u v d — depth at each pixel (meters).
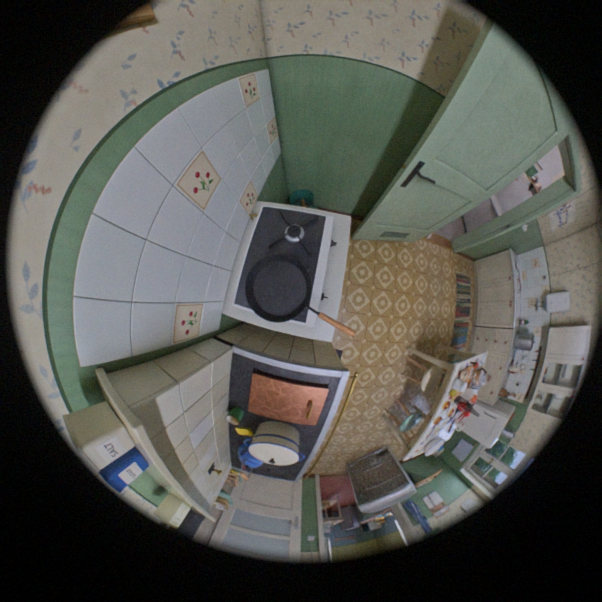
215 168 0.358
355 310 1.325
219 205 0.442
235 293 0.536
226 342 0.516
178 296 0.314
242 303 0.524
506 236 0.588
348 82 0.318
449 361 1.072
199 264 0.402
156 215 0.206
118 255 0.118
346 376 0.462
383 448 0.672
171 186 0.222
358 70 0.239
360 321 1.296
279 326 0.575
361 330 1.272
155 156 0.141
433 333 1.219
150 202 0.177
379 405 1.004
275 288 0.504
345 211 1.479
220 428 0.276
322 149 0.797
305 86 0.377
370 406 1.010
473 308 1.255
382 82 0.262
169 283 0.277
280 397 0.412
